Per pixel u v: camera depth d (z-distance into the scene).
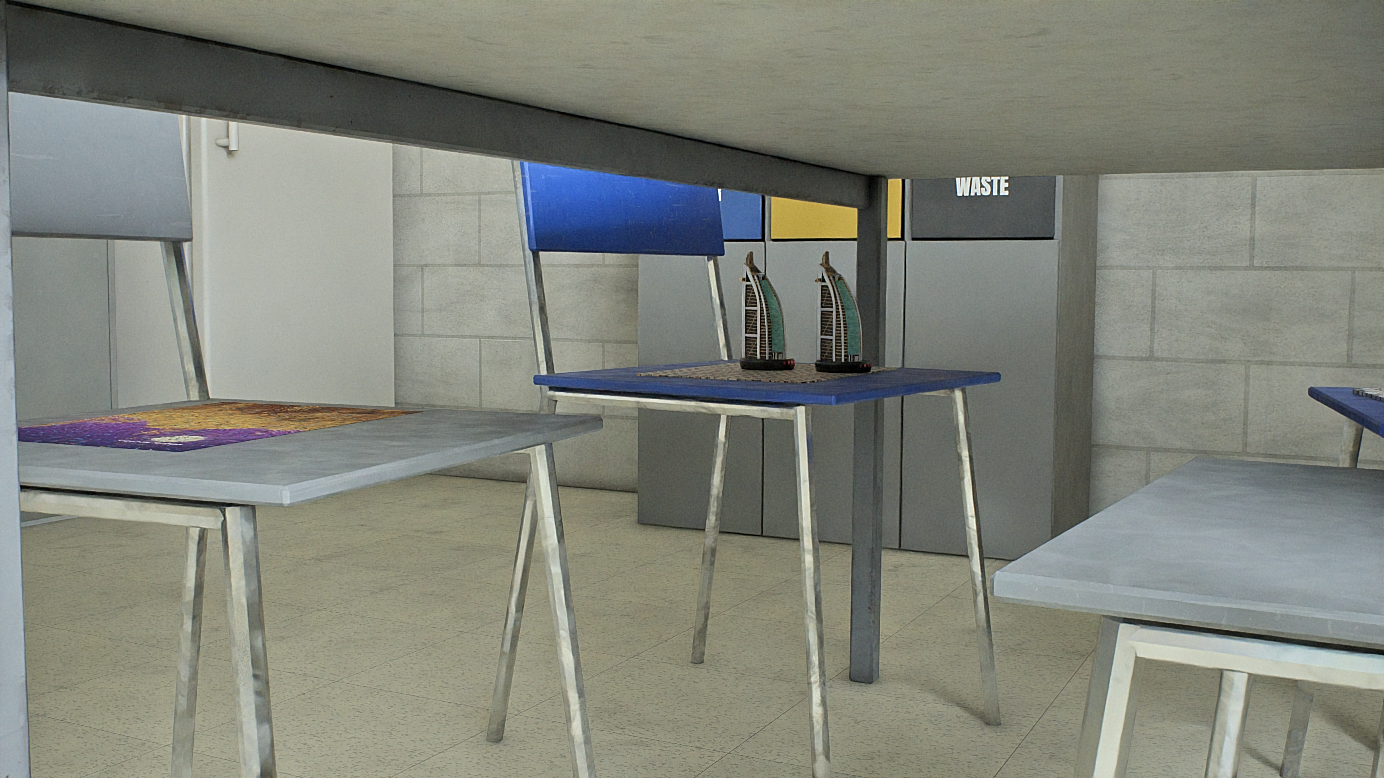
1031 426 2.719
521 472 3.767
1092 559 0.564
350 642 2.110
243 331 3.325
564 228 1.652
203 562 1.281
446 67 0.920
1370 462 2.801
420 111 0.991
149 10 0.721
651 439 3.115
